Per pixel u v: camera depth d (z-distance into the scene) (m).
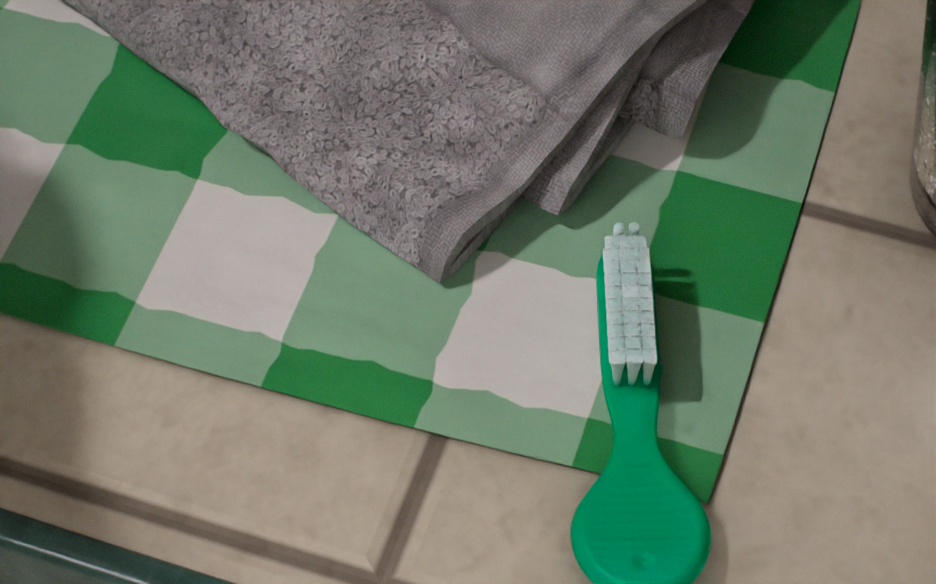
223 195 0.444
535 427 0.410
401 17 0.441
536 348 0.421
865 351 0.420
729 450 0.408
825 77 0.461
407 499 0.403
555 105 0.430
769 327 0.424
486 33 0.436
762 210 0.440
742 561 0.394
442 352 0.420
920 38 0.468
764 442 0.409
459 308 0.426
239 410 0.415
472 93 0.436
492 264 0.432
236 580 0.394
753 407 0.413
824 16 0.471
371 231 0.433
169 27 0.449
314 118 0.440
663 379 0.416
